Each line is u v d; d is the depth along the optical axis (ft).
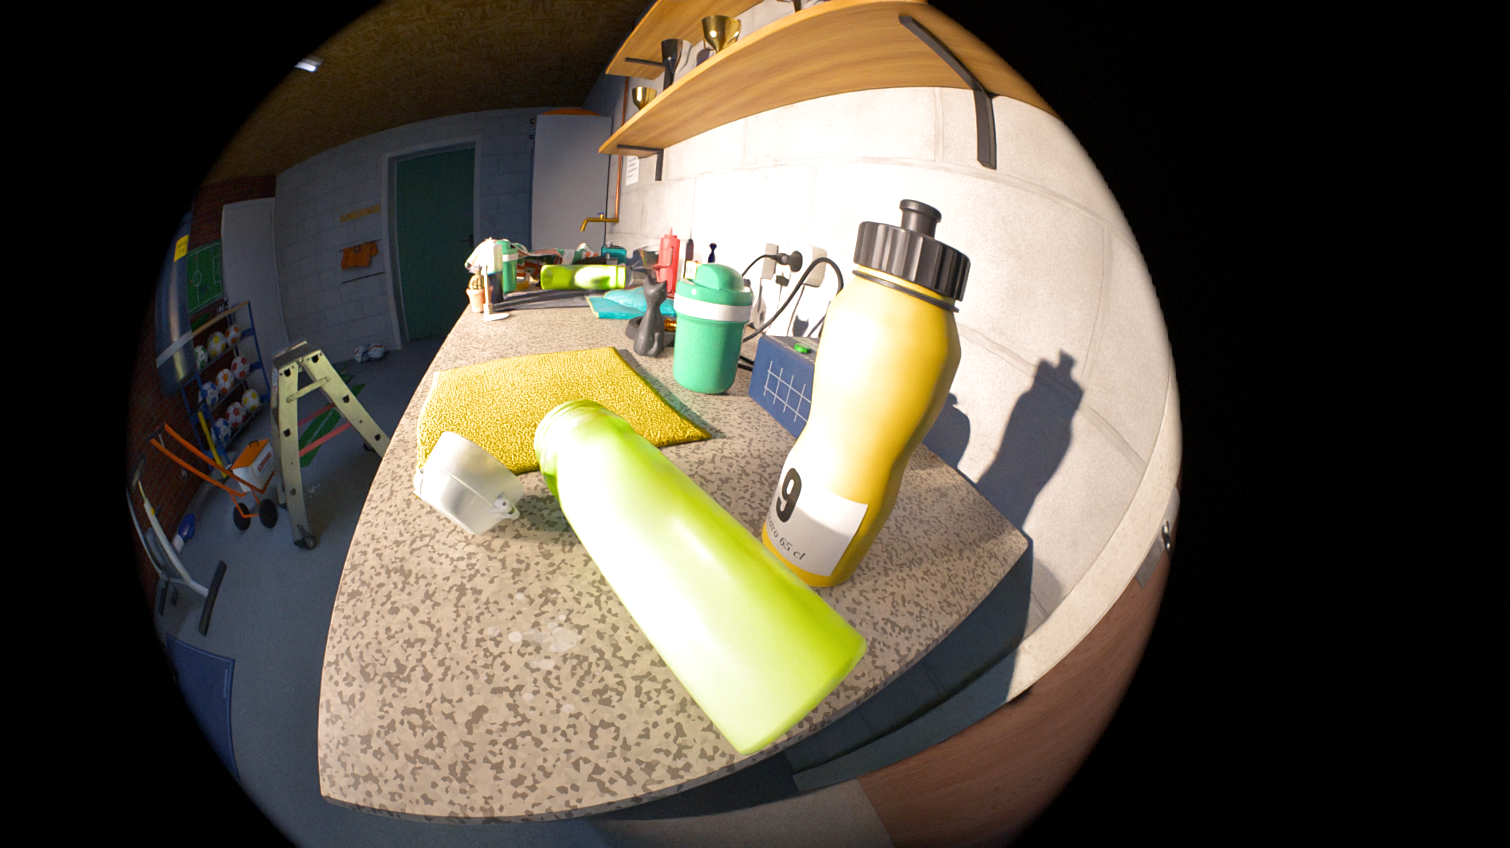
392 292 9.183
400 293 9.867
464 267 10.404
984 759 1.001
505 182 8.600
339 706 0.357
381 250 8.263
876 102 0.935
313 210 6.213
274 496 4.224
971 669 1.003
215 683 1.224
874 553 0.767
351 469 5.153
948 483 1.029
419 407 1.184
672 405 1.297
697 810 2.047
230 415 4.789
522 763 0.380
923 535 0.817
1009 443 0.910
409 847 1.216
